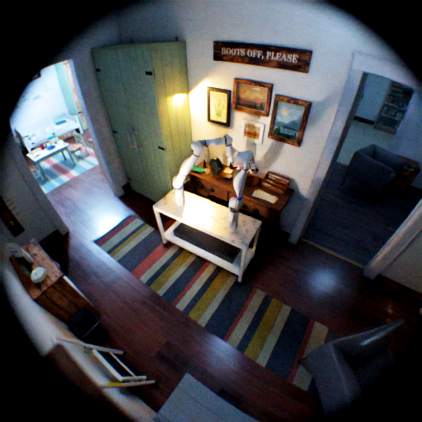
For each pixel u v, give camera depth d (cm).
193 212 211.3
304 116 174.1
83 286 218.8
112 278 228.7
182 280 231.1
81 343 121.4
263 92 181.7
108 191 342.7
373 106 613.6
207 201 224.5
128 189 343.1
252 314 206.2
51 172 383.3
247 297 219.2
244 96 193.5
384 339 126.0
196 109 233.5
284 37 146.1
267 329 195.7
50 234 252.6
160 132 217.1
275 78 169.5
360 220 310.5
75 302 166.6
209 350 180.9
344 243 276.7
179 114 227.0
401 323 130.3
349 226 300.5
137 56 172.6
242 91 191.5
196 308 208.9
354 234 289.1
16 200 201.3
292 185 224.3
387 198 354.6
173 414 112.2
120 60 185.6
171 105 211.5
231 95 200.8
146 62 171.7
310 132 181.3
